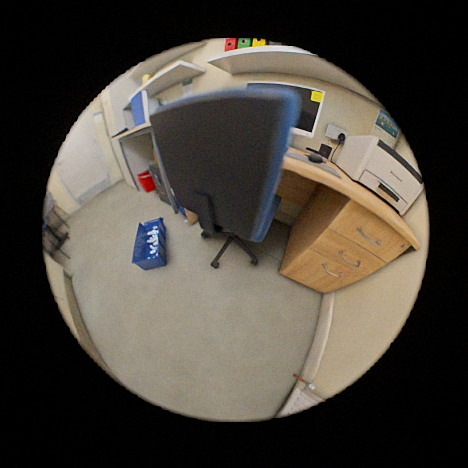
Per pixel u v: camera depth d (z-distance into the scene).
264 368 0.387
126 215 1.096
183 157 0.273
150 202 1.284
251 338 0.516
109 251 0.759
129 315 0.485
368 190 0.319
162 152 0.295
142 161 1.355
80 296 0.406
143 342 0.400
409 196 0.167
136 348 0.358
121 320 0.444
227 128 0.168
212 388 0.289
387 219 0.196
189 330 0.516
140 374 0.247
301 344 0.472
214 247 0.929
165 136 0.240
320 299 0.670
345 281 0.485
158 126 0.220
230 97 0.121
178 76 0.457
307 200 0.853
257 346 0.483
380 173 0.233
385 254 0.265
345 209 0.303
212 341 0.490
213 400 0.230
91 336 0.262
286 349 0.460
